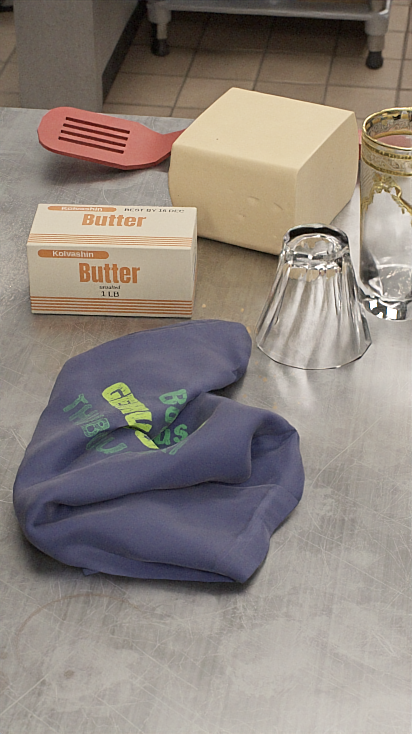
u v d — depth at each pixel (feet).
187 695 3.219
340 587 3.467
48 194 4.856
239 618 3.393
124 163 4.954
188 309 4.294
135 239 4.234
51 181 4.921
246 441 3.665
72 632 3.363
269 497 3.618
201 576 3.485
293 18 13.379
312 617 3.394
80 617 3.399
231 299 4.383
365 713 3.178
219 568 3.453
